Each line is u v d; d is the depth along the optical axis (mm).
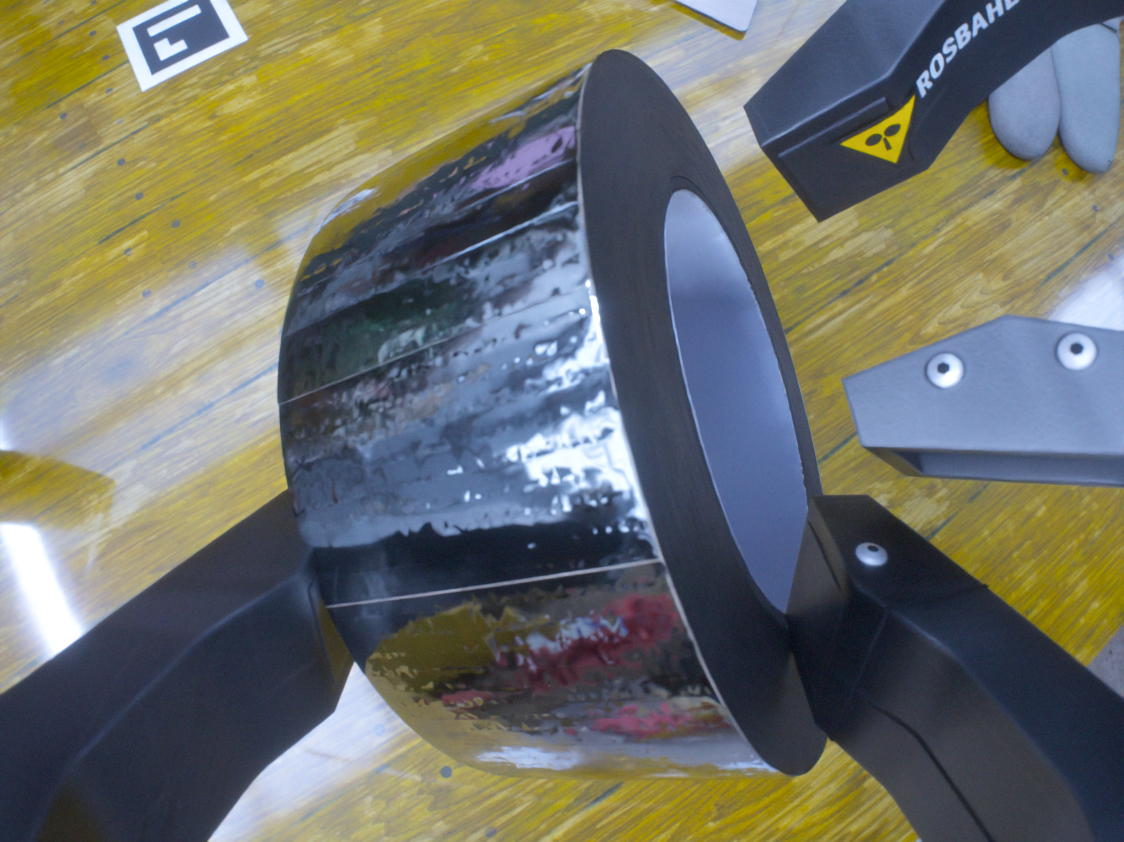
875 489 250
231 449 242
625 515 64
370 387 78
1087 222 295
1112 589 242
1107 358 60
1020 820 56
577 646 71
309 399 83
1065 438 61
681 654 67
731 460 156
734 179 287
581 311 65
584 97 77
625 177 83
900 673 73
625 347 68
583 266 65
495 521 70
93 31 300
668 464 71
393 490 76
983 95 95
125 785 59
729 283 146
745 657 79
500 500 70
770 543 140
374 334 79
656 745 78
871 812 216
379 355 78
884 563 80
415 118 288
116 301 257
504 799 213
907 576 77
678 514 70
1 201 269
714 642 70
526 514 68
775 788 217
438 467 73
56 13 304
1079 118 296
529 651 74
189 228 268
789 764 86
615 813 213
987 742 60
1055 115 295
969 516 248
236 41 299
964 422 68
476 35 304
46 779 51
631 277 75
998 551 245
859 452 254
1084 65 308
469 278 73
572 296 66
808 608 92
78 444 239
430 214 81
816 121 89
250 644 75
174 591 75
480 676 79
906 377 73
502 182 75
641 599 66
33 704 58
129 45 297
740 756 76
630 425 64
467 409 71
